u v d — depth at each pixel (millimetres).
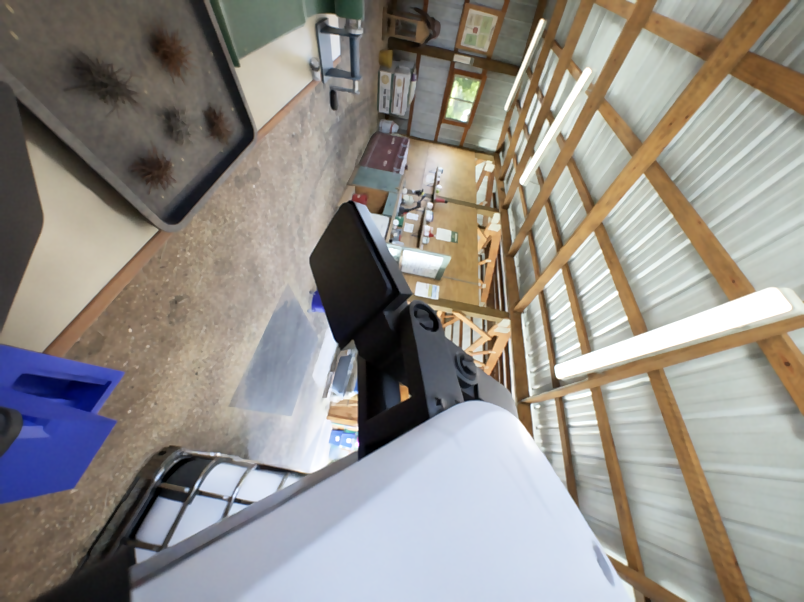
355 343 71
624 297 1732
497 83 4940
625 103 1957
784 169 970
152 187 257
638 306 1643
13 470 93
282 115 470
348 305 71
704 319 948
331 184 3181
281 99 455
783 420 888
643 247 1657
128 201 222
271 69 408
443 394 51
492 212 4895
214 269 1453
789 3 982
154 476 1161
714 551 1004
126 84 214
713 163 1251
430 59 4783
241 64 343
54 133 165
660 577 1234
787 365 875
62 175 188
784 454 873
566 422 2269
